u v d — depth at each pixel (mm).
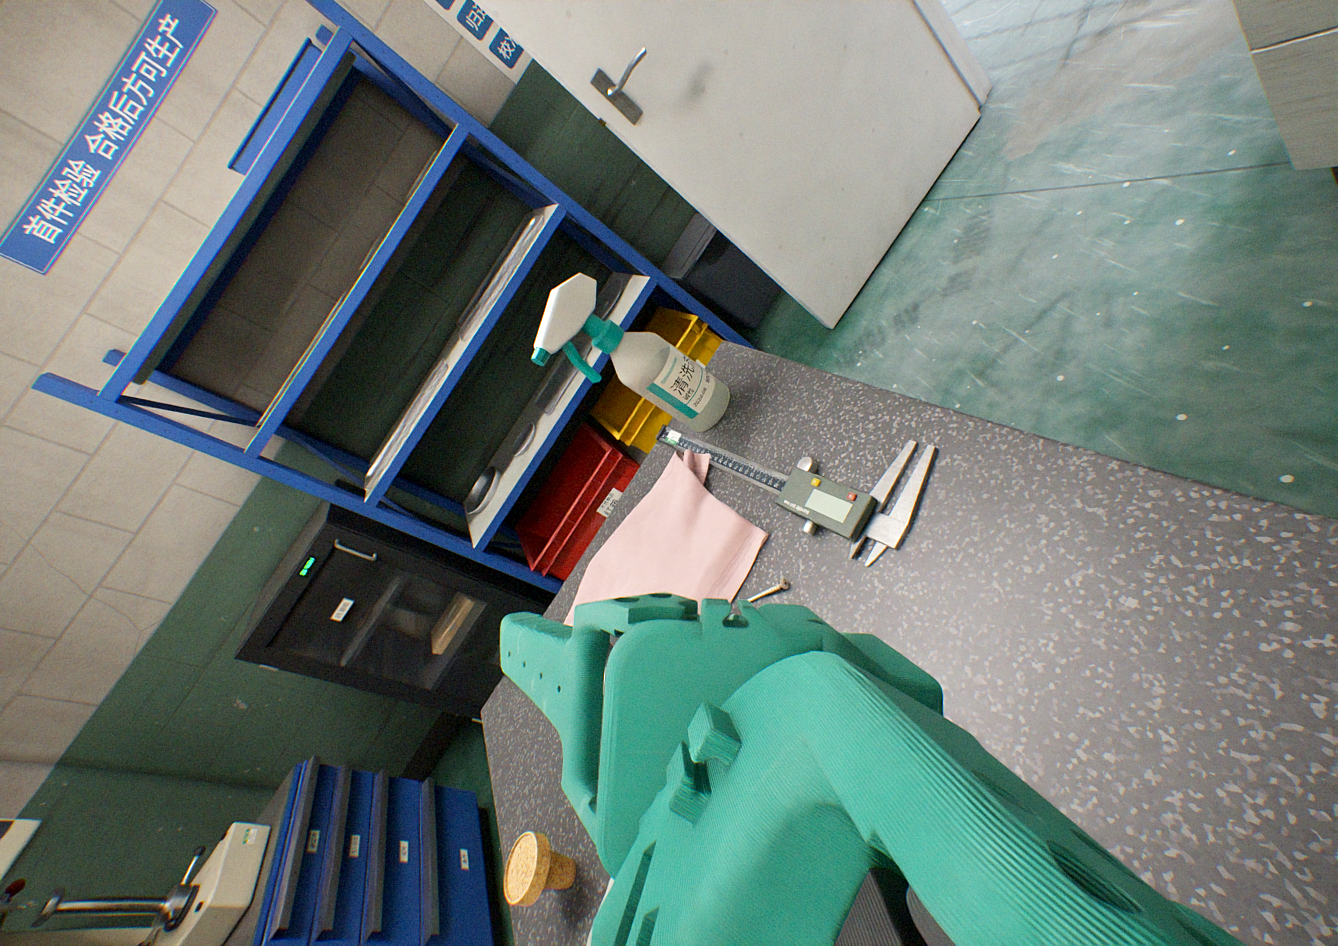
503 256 2234
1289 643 297
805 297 2013
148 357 1764
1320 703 283
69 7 1709
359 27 1596
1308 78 938
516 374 2420
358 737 2573
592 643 138
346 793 1897
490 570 2308
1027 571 395
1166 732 312
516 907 608
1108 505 379
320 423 2189
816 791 71
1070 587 372
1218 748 297
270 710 2399
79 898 1557
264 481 2170
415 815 2013
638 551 722
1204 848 287
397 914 1707
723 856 74
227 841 1708
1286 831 274
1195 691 311
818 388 643
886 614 454
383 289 2152
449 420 2364
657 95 1643
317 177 1993
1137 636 338
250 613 2272
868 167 1957
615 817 111
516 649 163
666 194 2466
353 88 1950
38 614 2034
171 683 2236
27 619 2027
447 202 2159
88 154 1785
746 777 80
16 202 1762
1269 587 311
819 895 70
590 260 2415
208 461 2088
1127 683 331
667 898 81
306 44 1616
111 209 1831
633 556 727
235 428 2092
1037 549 397
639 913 88
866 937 54
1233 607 316
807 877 71
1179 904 61
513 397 2440
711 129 1726
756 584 571
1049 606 376
